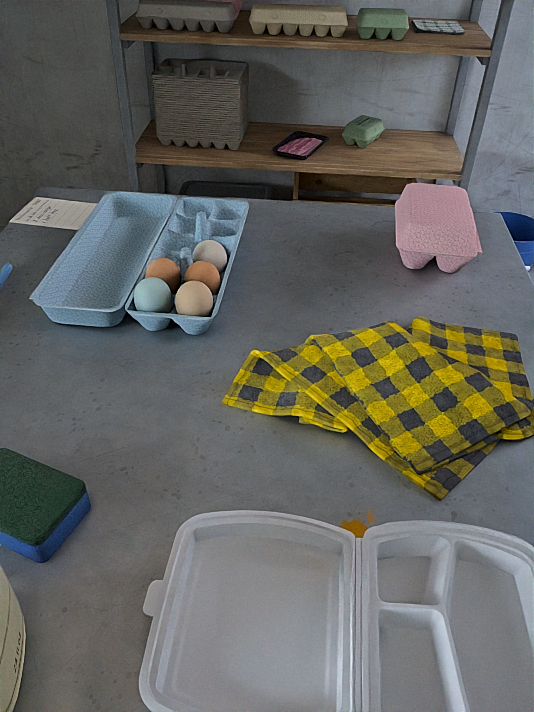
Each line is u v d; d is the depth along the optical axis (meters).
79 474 0.551
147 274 0.722
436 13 2.060
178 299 0.680
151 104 2.296
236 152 2.101
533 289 0.801
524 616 0.456
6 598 0.392
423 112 2.270
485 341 0.707
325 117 2.310
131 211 0.921
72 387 0.637
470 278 0.818
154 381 0.648
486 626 0.450
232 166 2.041
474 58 2.139
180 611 0.453
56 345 0.689
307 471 0.560
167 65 2.129
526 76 2.163
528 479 0.558
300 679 0.416
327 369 0.635
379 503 0.534
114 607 0.456
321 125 2.323
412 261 0.815
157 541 0.500
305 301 0.767
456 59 2.146
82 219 0.917
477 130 1.903
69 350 0.683
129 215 0.920
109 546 0.495
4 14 2.166
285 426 0.602
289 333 0.716
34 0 2.130
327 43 1.778
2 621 0.378
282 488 0.544
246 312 0.746
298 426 0.602
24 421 0.599
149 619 0.450
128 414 0.610
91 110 2.361
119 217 0.916
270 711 0.401
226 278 0.738
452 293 0.789
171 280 0.720
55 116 2.387
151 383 0.645
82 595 0.463
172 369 0.663
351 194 2.499
